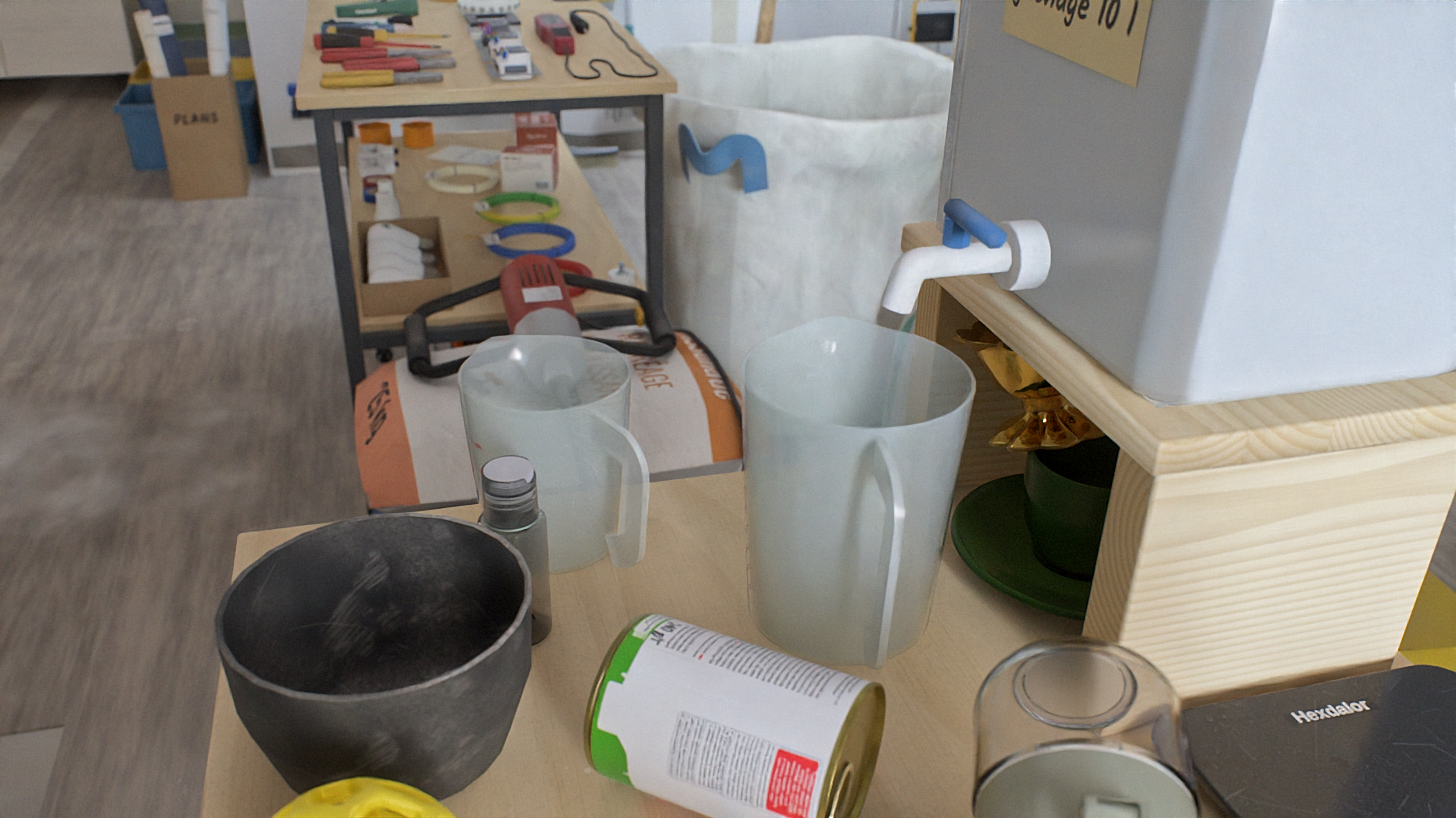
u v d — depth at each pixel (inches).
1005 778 16.69
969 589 26.89
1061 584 26.48
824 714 19.01
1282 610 22.80
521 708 23.21
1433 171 19.39
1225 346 19.93
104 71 176.52
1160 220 19.49
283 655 22.09
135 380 100.87
